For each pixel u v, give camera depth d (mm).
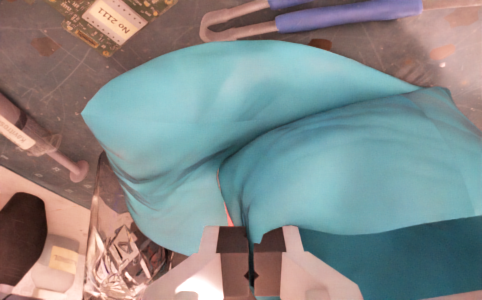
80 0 104
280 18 111
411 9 100
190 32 123
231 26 120
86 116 79
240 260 91
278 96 116
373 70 128
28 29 116
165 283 76
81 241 430
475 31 113
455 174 75
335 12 106
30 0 103
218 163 135
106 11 109
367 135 85
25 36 119
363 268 107
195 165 120
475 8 104
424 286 100
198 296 72
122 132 83
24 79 142
